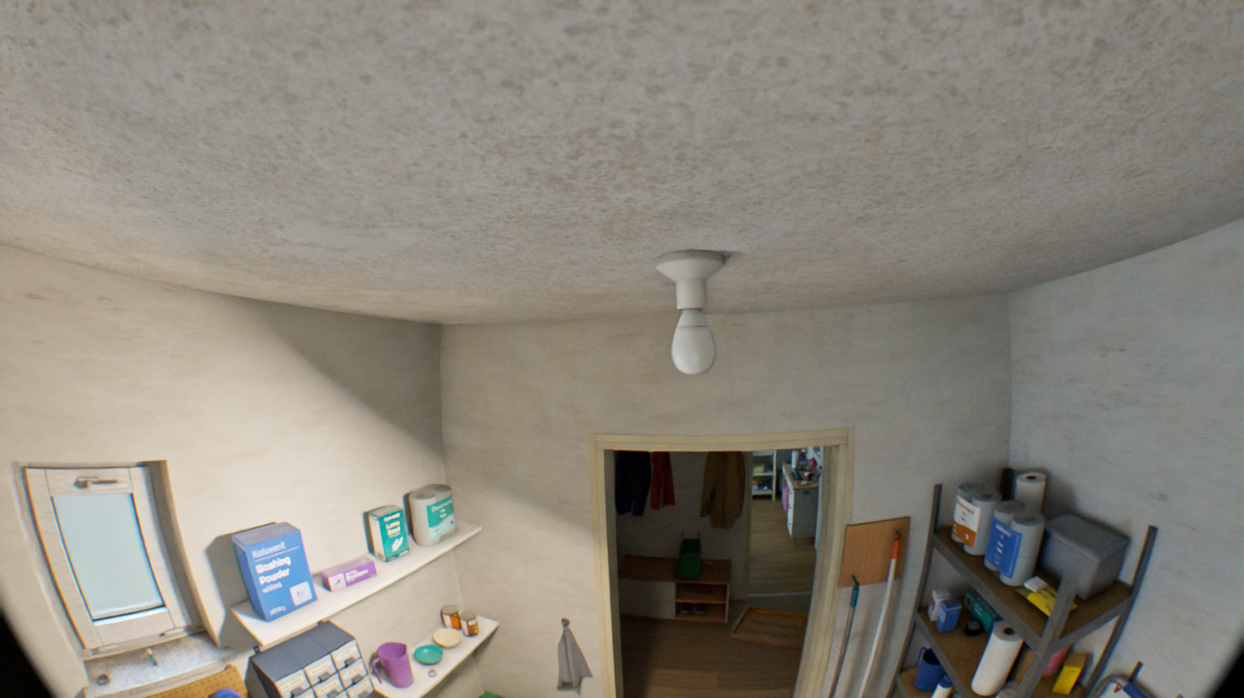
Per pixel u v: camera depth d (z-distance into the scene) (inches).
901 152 8.87
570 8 4.91
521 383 61.67
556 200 12.56
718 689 69.15
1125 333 20.61
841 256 21.11
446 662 40.76
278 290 27.66
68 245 7.83
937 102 6.47
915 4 4.14
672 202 13.04
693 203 13.14
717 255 19.76
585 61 6.16
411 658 39.52
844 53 5.60
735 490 116.50
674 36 5.58
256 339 32.59
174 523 18.02
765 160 9.93
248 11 3.26
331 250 16.59
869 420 48.57
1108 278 23.48
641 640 94.26
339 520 39.08
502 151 9.15
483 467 61.16
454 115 7.39
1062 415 30.34
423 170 9.70
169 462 18.89
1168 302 14.35
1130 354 19.59
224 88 4.56
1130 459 16.93
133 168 5.39
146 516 15.28
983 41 4.40
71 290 10.58
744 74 6.49
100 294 13.92
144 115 3.95
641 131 8.58
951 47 4.81
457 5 4.55
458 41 5.30
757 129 8.41
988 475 41.66
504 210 13.20
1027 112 5.89
